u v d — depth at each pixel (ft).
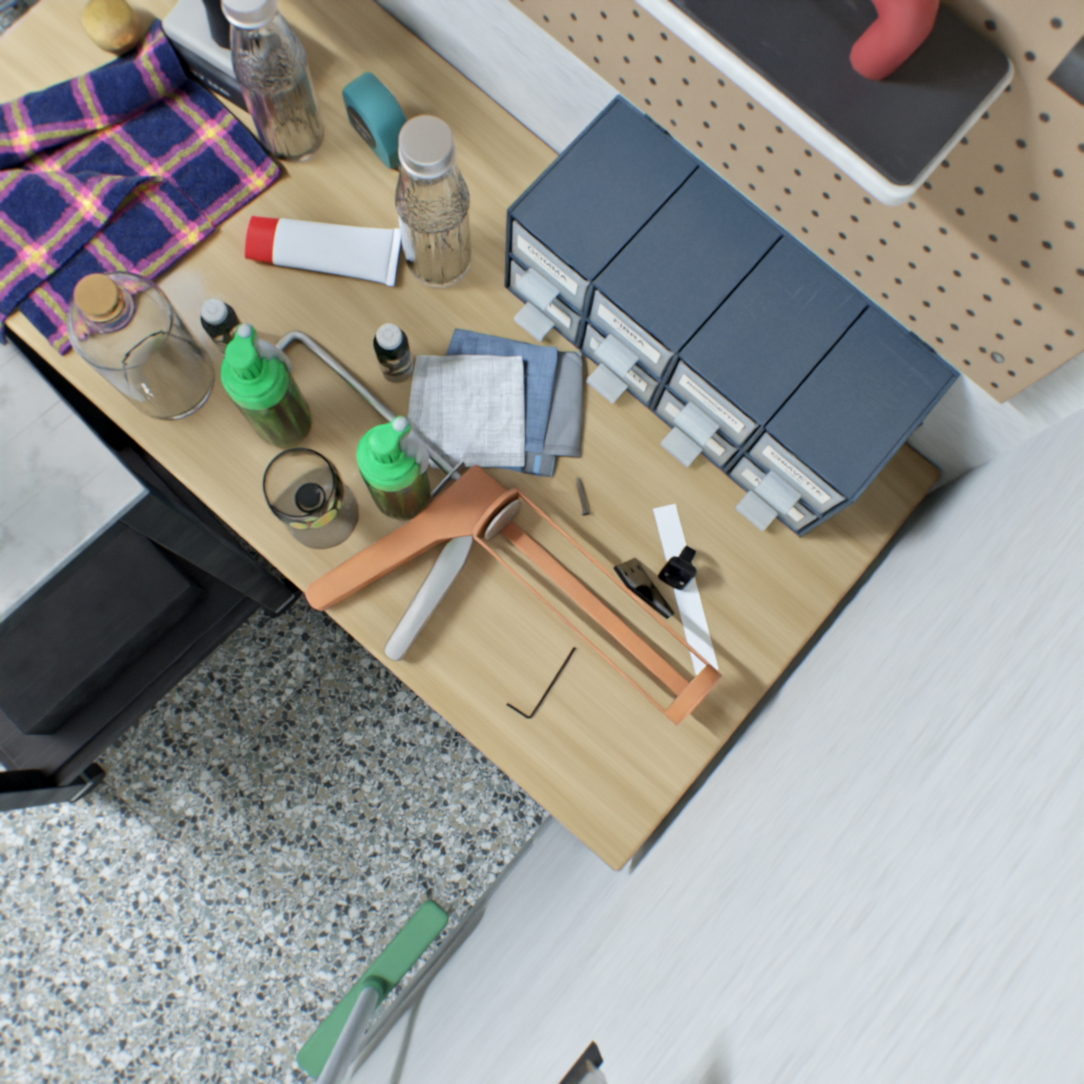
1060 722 1.356
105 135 3.175
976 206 2.079
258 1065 5.528
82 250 3.092
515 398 3.035
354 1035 3.905
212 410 3.053
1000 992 1.036
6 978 5.546
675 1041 1.691
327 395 3.078
